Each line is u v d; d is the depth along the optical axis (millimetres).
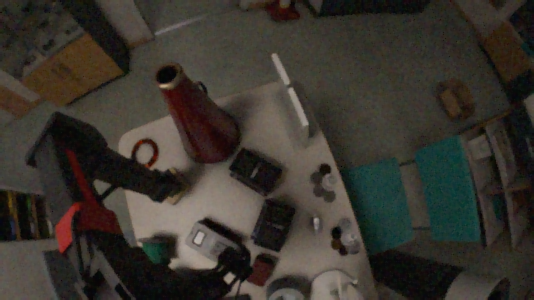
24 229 960
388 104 1512
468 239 512
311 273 573
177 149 664
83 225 142
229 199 627
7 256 610
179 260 582
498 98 1581
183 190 616
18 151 1440
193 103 397
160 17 1759
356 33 1688
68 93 1350
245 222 611
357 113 1490
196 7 1776
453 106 1386
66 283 504
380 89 1543
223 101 702
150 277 172
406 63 1620
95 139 262
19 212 987
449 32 1791
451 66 1645
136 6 1299
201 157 602
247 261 290
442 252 1223
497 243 1052
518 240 824
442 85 1577
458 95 1536
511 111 772
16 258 679
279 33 1669
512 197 895
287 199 627
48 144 180
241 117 688
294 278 570
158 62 1612
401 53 1648
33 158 180
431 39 1727
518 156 995
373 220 863
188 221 611
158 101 1521
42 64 949
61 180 162
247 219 613
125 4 1216
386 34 1702
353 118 1480
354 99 1517
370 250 831
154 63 1611
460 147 554
